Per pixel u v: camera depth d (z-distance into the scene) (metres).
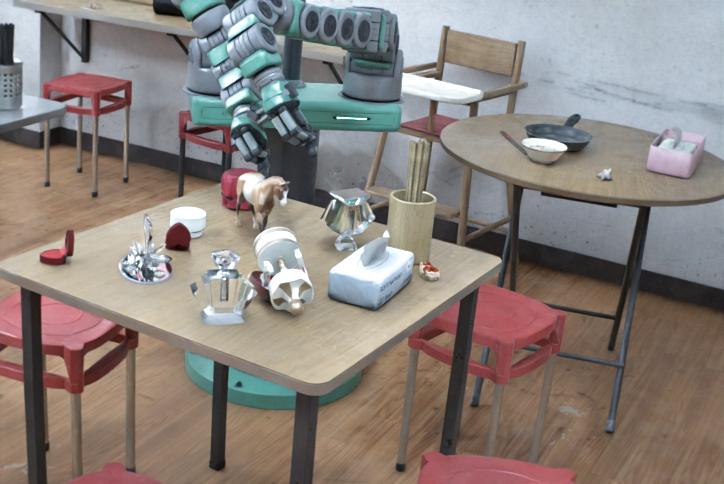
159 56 4.925
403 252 2.023
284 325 1.818
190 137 4.228
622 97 4.005
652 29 3.883
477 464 1.979
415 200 2.115
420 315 1.910
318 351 1.738
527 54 4.129
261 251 1.894
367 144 4.557
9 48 2.955
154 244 2.113
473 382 3.311
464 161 2.926
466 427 3.044
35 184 4.701
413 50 4.342
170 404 3.009
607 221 4.167
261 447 2.843
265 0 2.251
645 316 3.926
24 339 2.005
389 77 2.908
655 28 3.877
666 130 3.183
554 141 3.003
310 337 1.784
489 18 4.159
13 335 2.283
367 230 2.304
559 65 4.083
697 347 3.704
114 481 1.813
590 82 4.046
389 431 2.985
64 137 5.319
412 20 4.308
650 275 4.138
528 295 4.016
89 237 2.116
